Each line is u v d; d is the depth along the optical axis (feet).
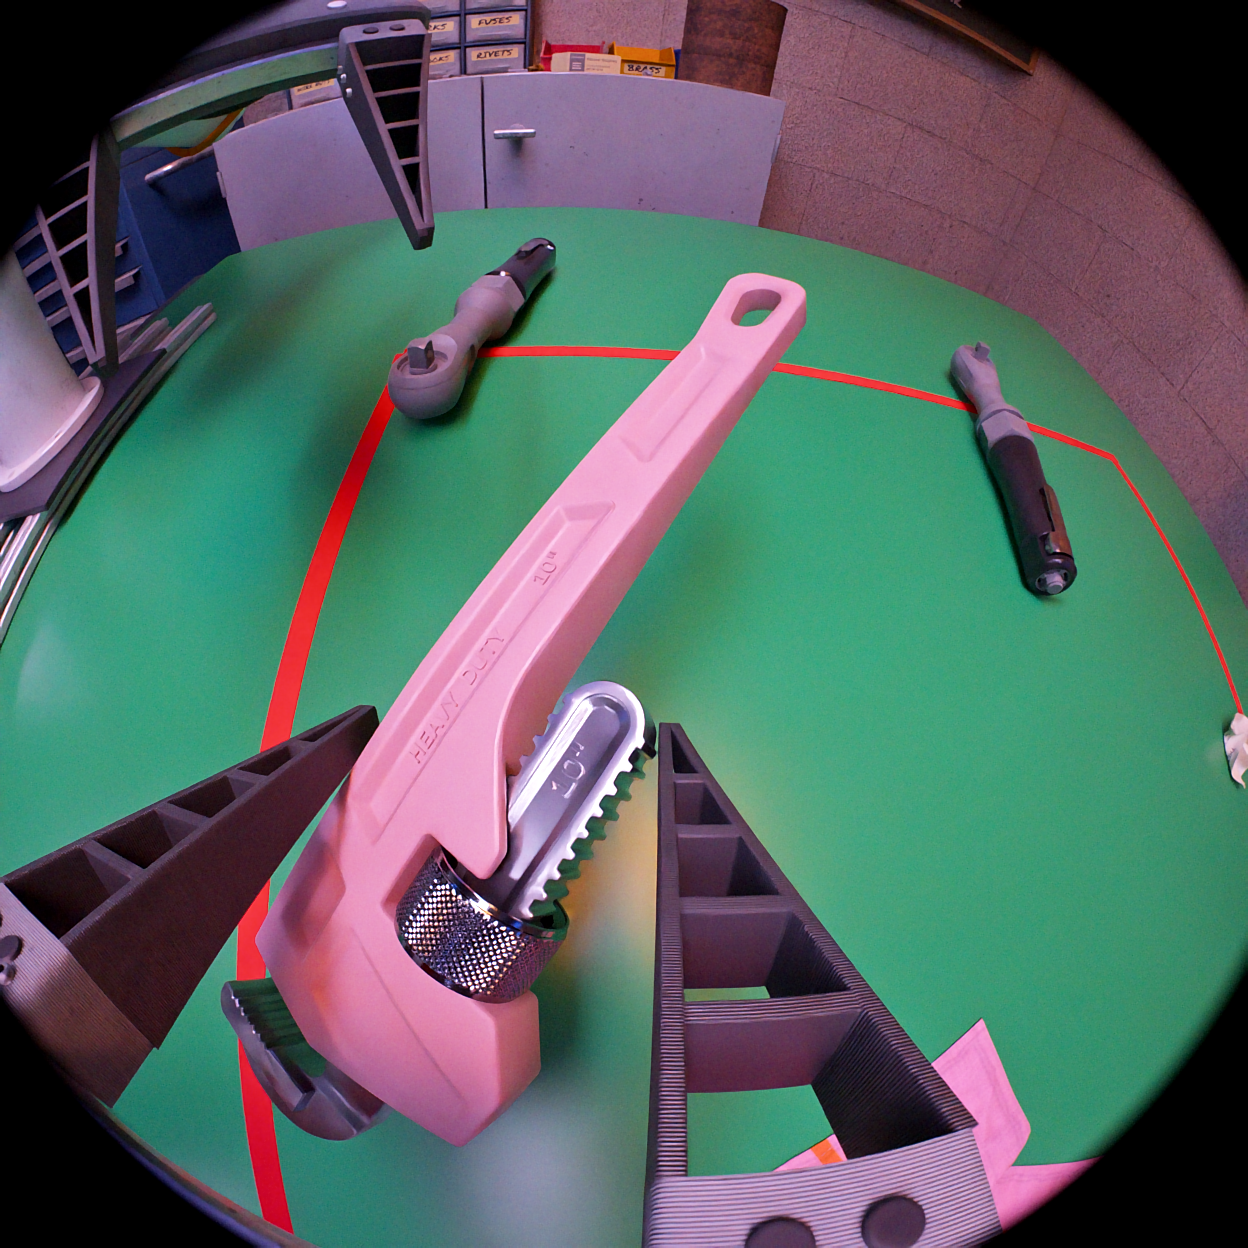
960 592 0.714
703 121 1.602
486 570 0.657
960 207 2.684
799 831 0.515
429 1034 0.210
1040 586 0.717
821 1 1.365
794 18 1.535
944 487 0.849
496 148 1.669
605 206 2.018
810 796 0.536
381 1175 0.275
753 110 1.529
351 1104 0.206
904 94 1.911
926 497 0.824
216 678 0.540
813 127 2.322
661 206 2.031
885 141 2.316
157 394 0.876
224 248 2.061
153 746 0.479
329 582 0.629
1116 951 0.408
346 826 0.278
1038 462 0.771
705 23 1.170
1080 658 0.673
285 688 0.546
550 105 1.500
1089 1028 0.352
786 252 1.511
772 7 1.029
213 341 1.004
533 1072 0.226
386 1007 0.226
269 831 0.208
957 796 0.541
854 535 0.749
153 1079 0.259
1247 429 1.252
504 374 0.895
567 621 0.309
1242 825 0.489
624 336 1.002
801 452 0.842
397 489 0.722
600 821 0.276
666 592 0.661
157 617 0.573
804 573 0.699
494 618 0.328
